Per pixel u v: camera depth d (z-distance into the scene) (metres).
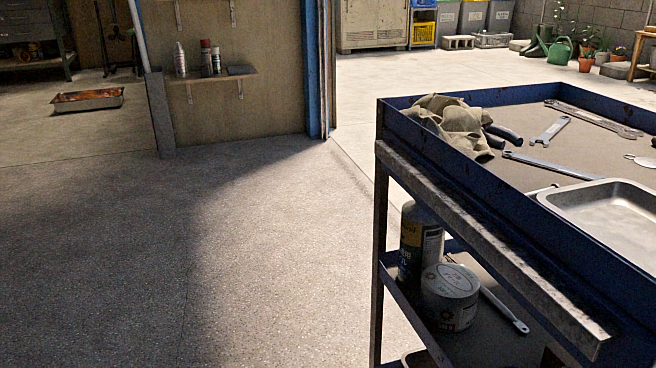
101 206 2.137
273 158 2.632
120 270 1.685
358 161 2.577
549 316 0.406
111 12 4.579
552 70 4.655
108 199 2.201
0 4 4.044
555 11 5.563
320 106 2.791
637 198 0.502
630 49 4.662
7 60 4.531
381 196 0.884
